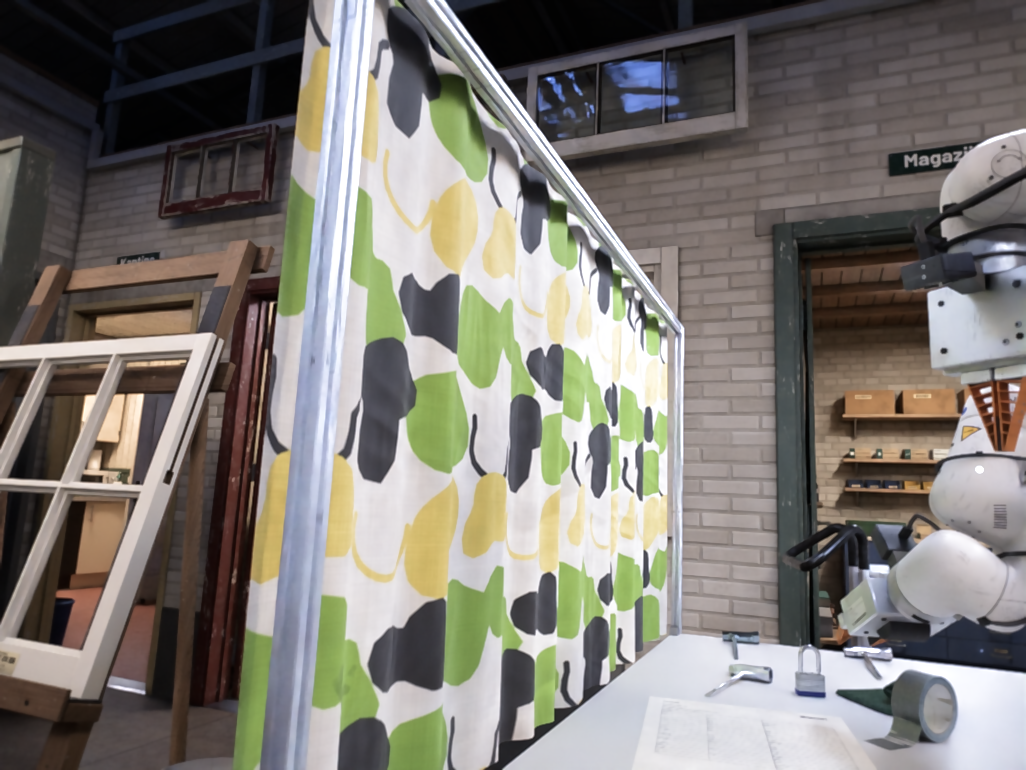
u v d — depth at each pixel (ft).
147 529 5.228
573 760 2.473
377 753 1.802
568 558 3.202
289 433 1.560
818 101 9.089
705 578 8.642
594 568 3.564
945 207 2.114
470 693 2.324
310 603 1.419
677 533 5.147
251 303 12.412
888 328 19.647
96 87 20.970
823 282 16.269
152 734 9.916
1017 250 2.046
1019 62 8.240
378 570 1.835
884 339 19.637
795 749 2.691
